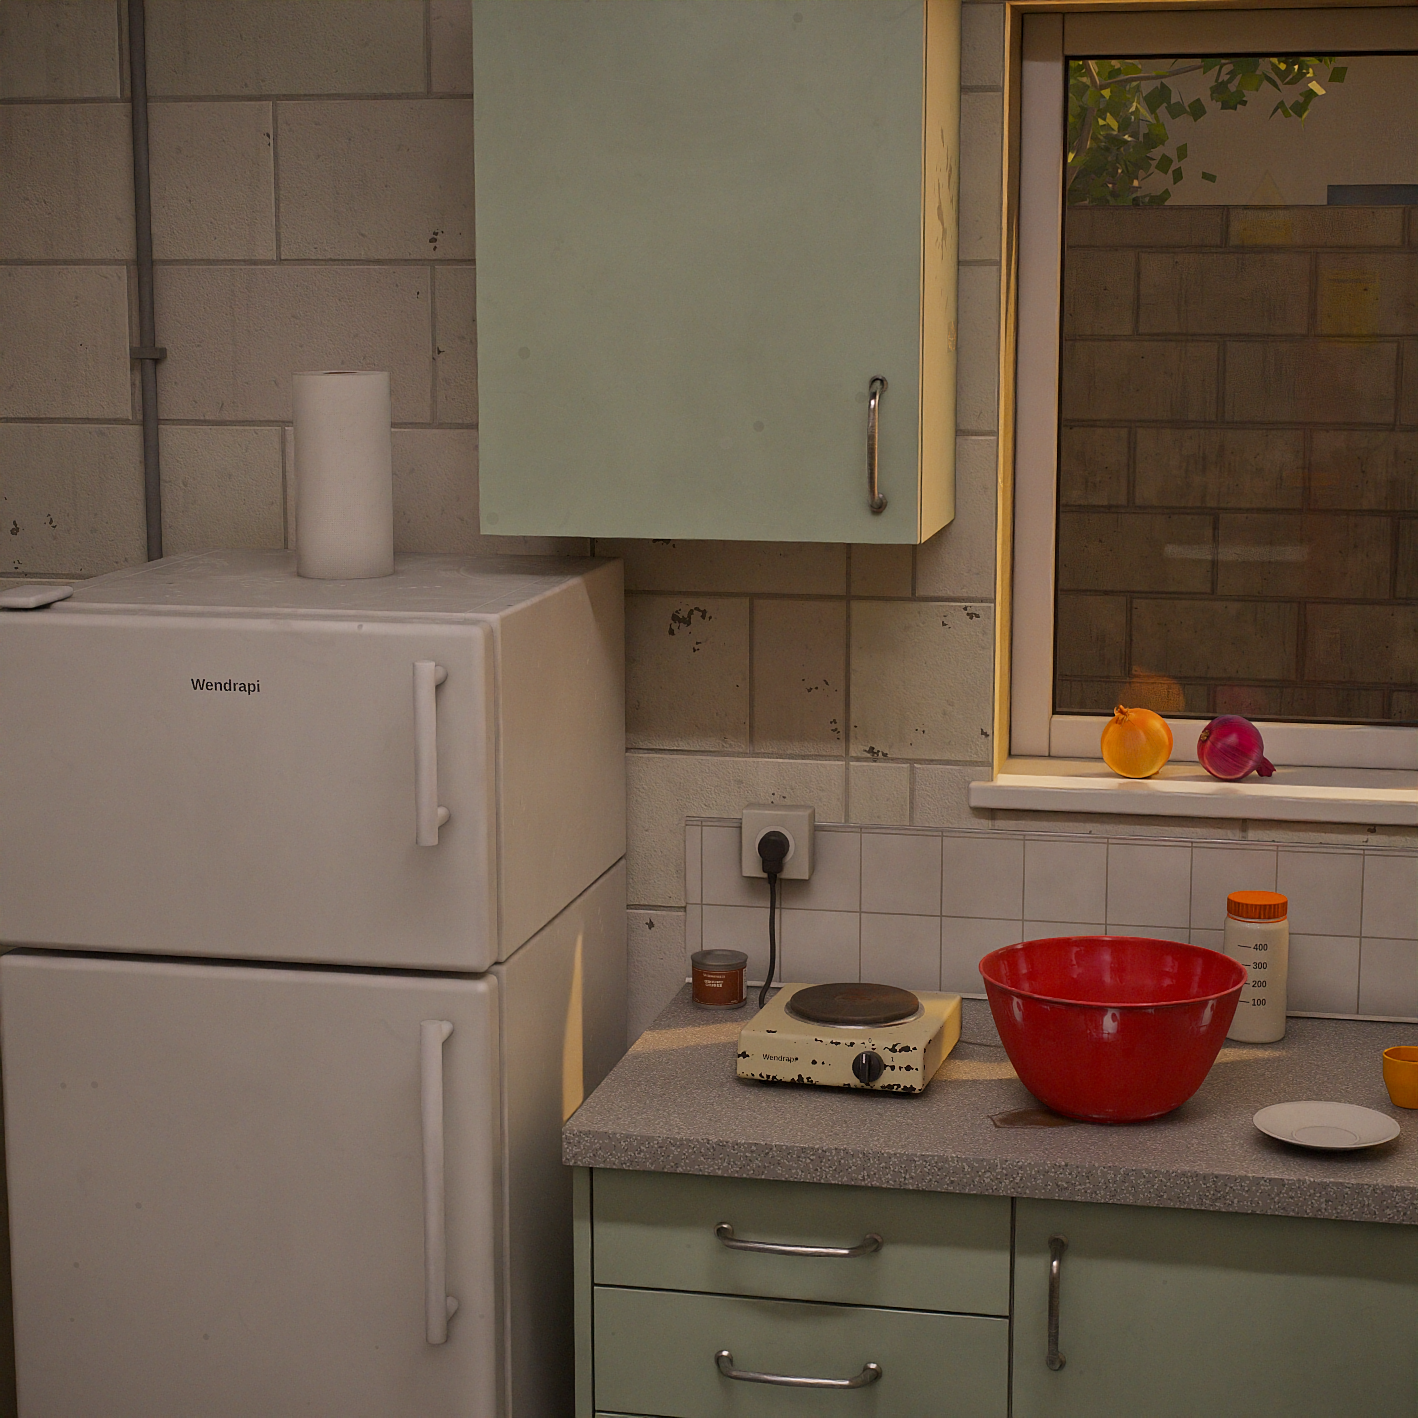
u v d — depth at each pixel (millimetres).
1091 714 3549
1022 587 3512
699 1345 2978
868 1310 2930
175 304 3505
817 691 3411
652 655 3447
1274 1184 2775
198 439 3528
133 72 3441
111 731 2909
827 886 3438
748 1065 3061
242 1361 2998
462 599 2985
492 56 3050
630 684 3459
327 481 3146
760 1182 2933
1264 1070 3127
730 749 3446
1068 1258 2875
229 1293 2988
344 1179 2937
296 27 3412
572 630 3152
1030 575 3507
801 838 3396
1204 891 3339
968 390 3311
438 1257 2865
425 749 2775
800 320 3025
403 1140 2915
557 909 3129
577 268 3068
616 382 3080
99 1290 3021
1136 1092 2896
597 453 3098
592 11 3018
